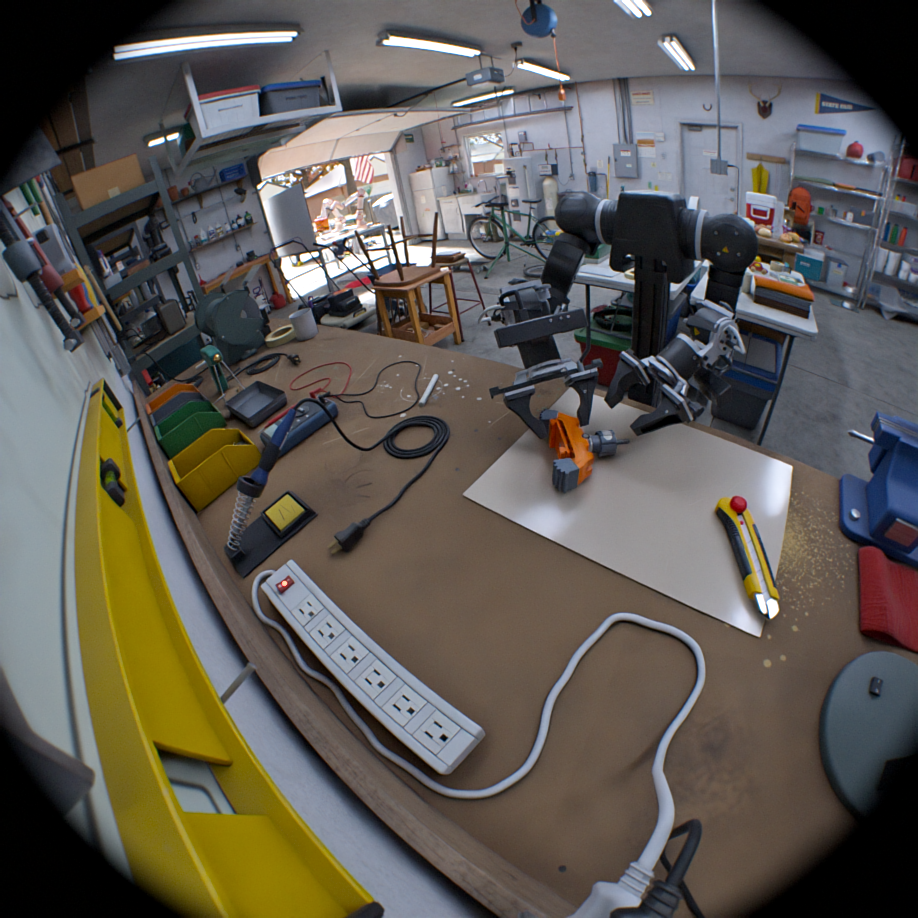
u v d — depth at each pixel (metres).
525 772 0.260
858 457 1.444
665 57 2.431
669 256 0.562
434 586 0.436
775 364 1.590
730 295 0.535
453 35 2.051
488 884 0.143
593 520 0.467
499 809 0.240
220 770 0.094
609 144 4.307
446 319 2.869
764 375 1.515
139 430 0.758
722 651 0.307
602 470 0.528
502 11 1.662
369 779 0.209
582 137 4.404
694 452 0.521
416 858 0.182
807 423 1.725
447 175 6.245
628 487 0.496
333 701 0.338
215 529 0.556
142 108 1.534
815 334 1.096
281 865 0.063
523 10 1.651
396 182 6.189
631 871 0.092
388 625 0.404
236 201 4.255
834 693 0.217
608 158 4.463
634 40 2.102
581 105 4.086
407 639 0.388
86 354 0.408
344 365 0.924
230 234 4.434
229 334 1.010
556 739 0.284
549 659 0.349
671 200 0.499
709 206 4.074
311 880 0.064
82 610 0.092
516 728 0.300
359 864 0.130
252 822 0.073
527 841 0.213
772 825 0.164
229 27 1.106
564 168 5.034
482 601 0.413
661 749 0.234
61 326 0.191
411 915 0.107
